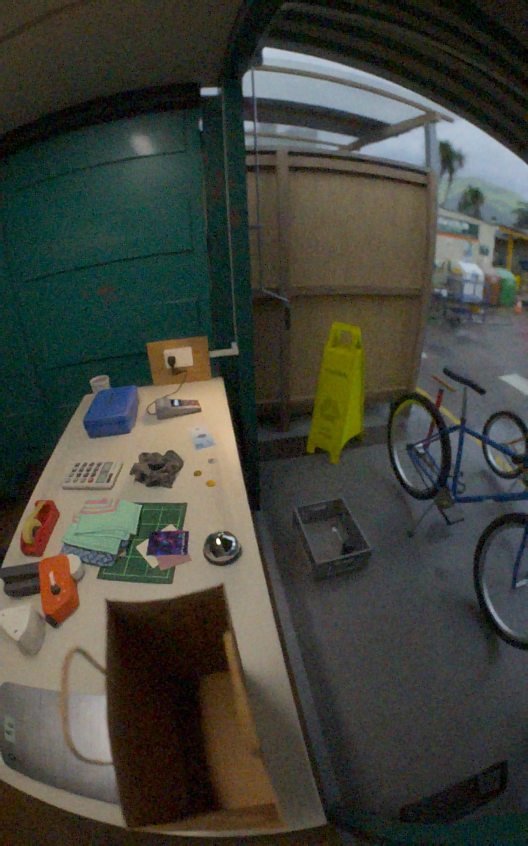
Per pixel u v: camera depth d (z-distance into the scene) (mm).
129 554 690
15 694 362
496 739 686
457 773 609
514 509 1832
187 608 329
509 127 824
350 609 1432
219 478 912
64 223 1248
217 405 1267
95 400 1174
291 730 383
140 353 1683
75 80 636
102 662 475
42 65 365
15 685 378
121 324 1580
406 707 981
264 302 2247
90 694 402
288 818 237
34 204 1161
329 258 2141
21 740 279
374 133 2347
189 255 1476
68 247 1317
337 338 2193
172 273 1508
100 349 1626
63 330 1528
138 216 1316
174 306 1586
